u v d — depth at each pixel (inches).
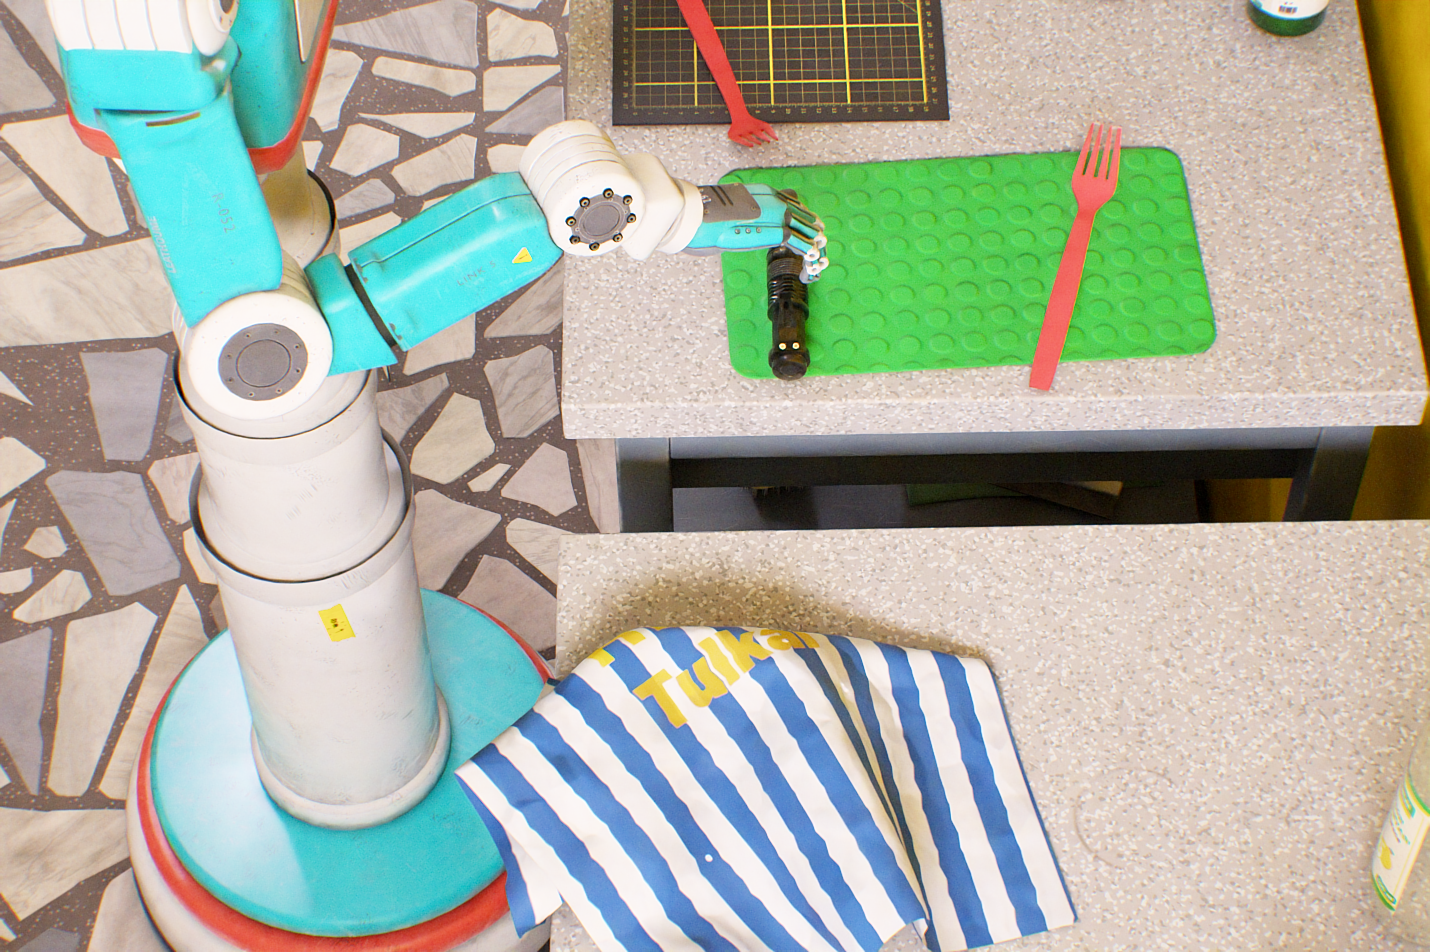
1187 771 66.94
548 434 114.10
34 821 104.67
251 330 65.81
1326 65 79.68
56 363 116.31
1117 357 74.03
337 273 67.46
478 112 123.59
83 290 118.34
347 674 90.63
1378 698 67.97
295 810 97.31
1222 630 69.06
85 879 103.38
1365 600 69.49
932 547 70.47
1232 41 80.22
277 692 91.75
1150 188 77.15
